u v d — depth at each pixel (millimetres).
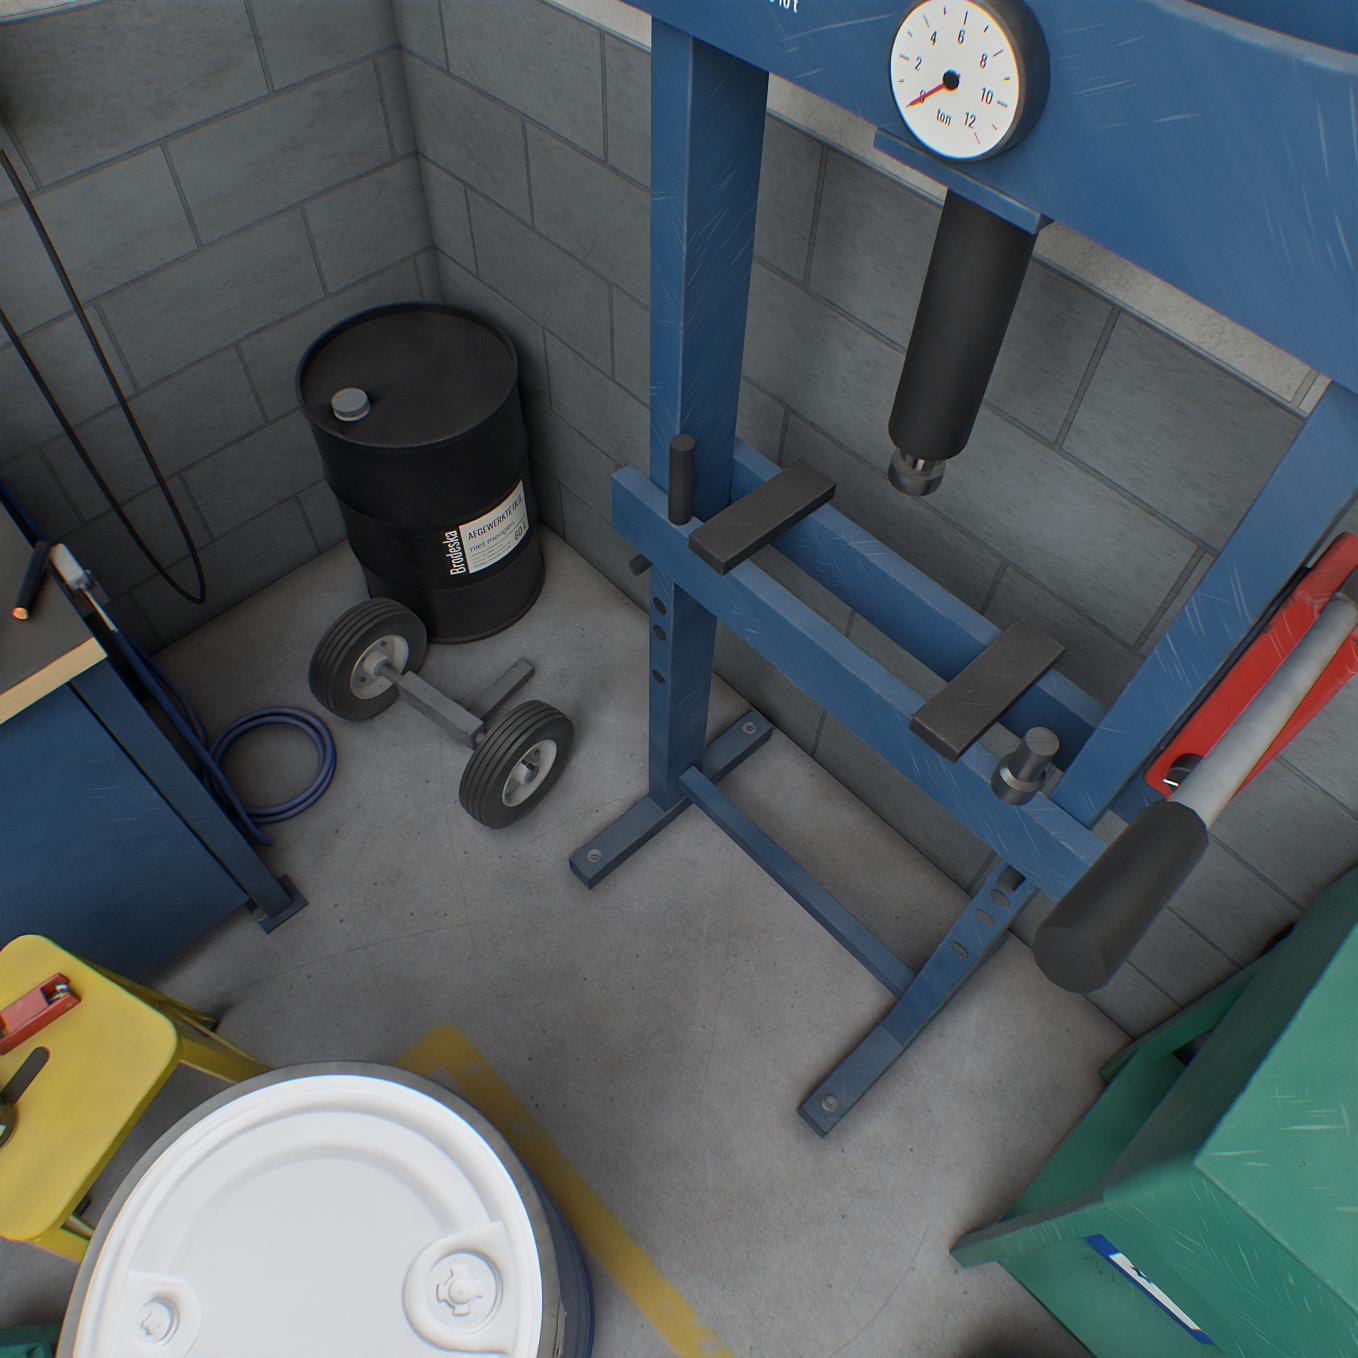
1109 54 549
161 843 1517
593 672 2206
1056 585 1307
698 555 1184
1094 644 1316
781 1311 1555
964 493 1335
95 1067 1117
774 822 2016
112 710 1288
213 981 1824
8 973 1172
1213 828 1341
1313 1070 851
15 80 1356
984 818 1074
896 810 1960
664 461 1208
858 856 1980
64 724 1241
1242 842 1314
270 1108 1024
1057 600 1321
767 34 718
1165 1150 912
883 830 2011
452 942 1873
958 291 770
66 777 1298
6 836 1284
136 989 1506
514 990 1826
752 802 2040
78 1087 1104
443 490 1862
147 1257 929
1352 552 705
